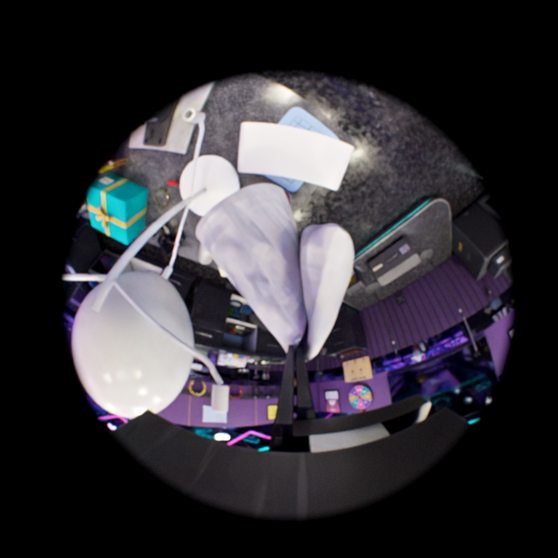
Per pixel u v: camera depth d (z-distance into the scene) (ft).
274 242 0.335
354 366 6.413
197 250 1.364
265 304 0.348
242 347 6.319
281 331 0.359
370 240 3.899
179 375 0.490
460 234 2.293
